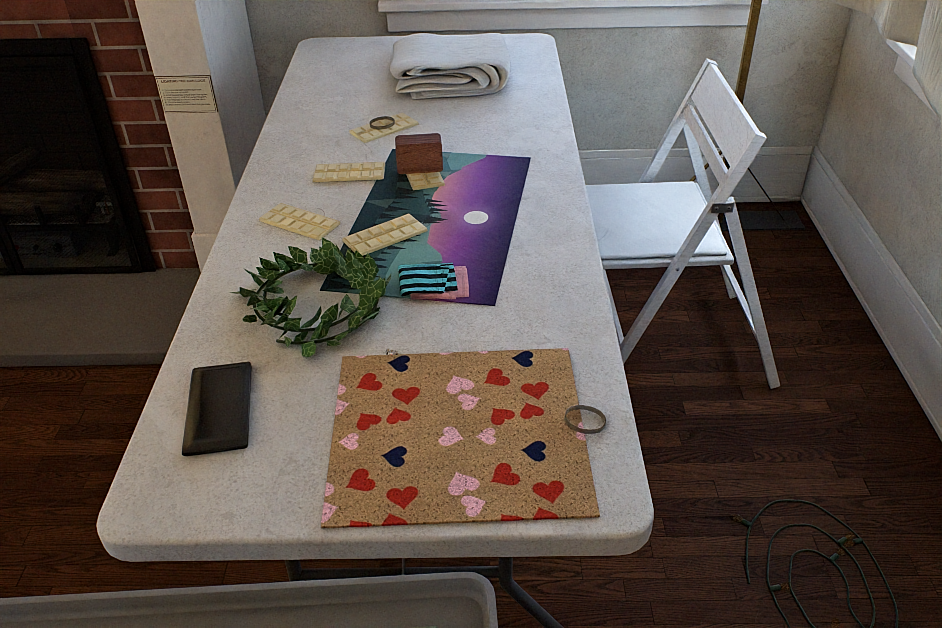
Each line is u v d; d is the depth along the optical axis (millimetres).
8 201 2650
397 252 1653
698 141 2193
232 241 1699
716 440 2254
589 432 1264
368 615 918
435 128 2073
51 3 2295
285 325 1444
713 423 2303
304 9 2763
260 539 1134
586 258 1628
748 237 3006
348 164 1923
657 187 2413
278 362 1411
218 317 1508
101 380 2486
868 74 2655
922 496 2096
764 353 2320
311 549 1141
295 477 1216
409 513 1156
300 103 2201
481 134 2043
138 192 2654
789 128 3023
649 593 1899
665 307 2703
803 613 1849
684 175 3124
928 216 2314
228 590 917
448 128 2072
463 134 2045
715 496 2109
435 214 1759
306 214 1763
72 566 1985
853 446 2228
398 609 923
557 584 1922
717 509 2077
